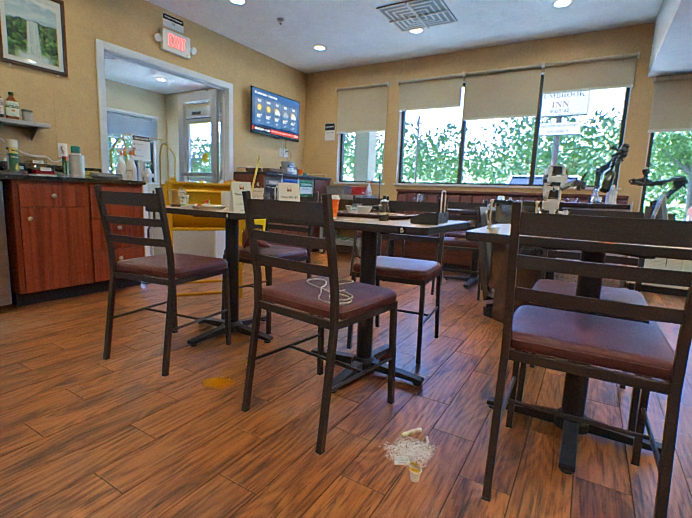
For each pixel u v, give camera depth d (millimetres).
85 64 3464
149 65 3989
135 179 3308
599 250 1160
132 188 3269
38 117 3217
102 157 3653
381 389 1785
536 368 2075
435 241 2373
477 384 1870
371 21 4120
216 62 4616
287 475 1221
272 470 1240
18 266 2684
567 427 1445
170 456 1286
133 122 7182
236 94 4918
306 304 1398
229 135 4877
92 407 1551
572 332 1160
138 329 2415
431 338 2457
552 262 1015
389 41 4635
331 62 5456
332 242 1243
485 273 2951
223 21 4262
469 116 4849
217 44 4601
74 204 2915
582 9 3691
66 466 1222
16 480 1157
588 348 1047
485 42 4554
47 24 3192
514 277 1076
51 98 3279
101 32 3545
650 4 3551
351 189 5322
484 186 4837
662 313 931
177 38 4115
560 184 1420
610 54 4091
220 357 2058
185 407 1577
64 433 1383
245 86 5027
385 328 2609
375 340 2386
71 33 3349
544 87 4410
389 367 1645
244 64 4974
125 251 3276
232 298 2370
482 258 2977
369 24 4195
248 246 2547
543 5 3644
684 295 3870
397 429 1484
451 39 4506
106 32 3580
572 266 991
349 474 1235
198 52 4401
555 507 1134
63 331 2334
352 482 1202
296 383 1810
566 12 3761
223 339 2307
